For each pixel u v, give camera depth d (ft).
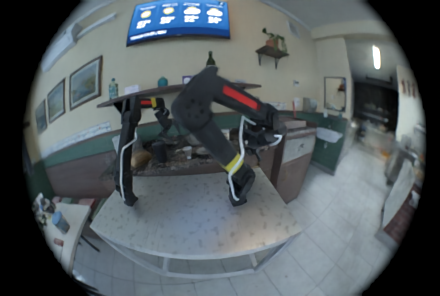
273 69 3.698
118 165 1.049
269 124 1.080
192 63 2.785
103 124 2.278
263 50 2.976
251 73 3.488
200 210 1.152
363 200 2.544
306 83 4.542
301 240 2.462
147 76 2.453
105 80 1.881
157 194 1.352
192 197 1.345
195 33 2.217
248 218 1.026
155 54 2.284
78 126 1.771
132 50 1.923
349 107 3.563
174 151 2.759
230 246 0.748
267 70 3.635
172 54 2.474
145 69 2.349
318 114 5.690
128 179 1.073
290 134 2.711
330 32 2.366
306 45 3.786
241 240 0.798
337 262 1.032
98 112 2.093
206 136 0.744
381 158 4.630
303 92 4.635
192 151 2.715
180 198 1.319
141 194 1.309
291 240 0.835
